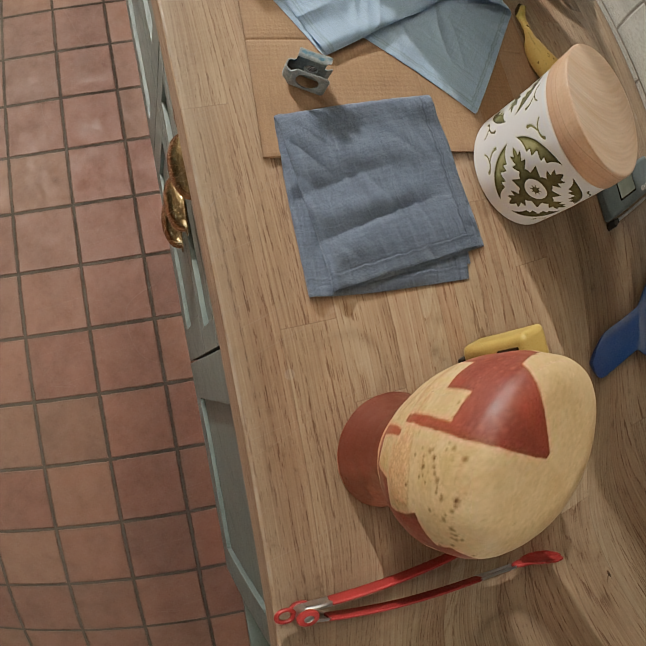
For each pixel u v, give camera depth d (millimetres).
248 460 340
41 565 1063
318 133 404
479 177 402
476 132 418
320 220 384
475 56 443
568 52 285
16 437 1165
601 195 396
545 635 272
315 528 322
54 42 1500
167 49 439
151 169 1383
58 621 1008
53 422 1180
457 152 415
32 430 1172
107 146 1400
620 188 390
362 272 376
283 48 436
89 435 1173
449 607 285
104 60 1484
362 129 408
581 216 400
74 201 1351
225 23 446
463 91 429
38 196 1352
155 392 1209
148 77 1152
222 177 401
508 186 369
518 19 455
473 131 418
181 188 672
